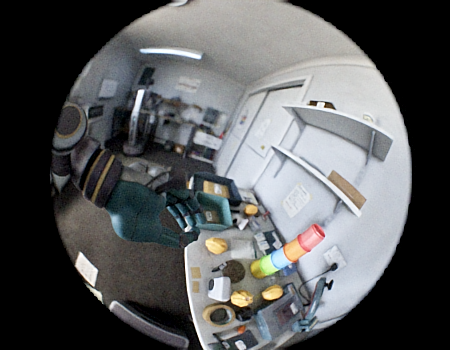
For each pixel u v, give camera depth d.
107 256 0.244
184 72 1.648
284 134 0.815
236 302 0.158
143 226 0.097
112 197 0.071
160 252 0.675
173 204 0.248
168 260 0.651
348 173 0.309
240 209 0.693
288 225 0.594
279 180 0.791
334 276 0.154
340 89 0.275
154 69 1.277
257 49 0.646
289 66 0.718
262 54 0.720
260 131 1.316
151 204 0.114
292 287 0.222
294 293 0.188
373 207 0.129
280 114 1.002
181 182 0.115
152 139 2.365
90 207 0.375
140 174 0.109
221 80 2.021
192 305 0.132
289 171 0.719
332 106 0.261
